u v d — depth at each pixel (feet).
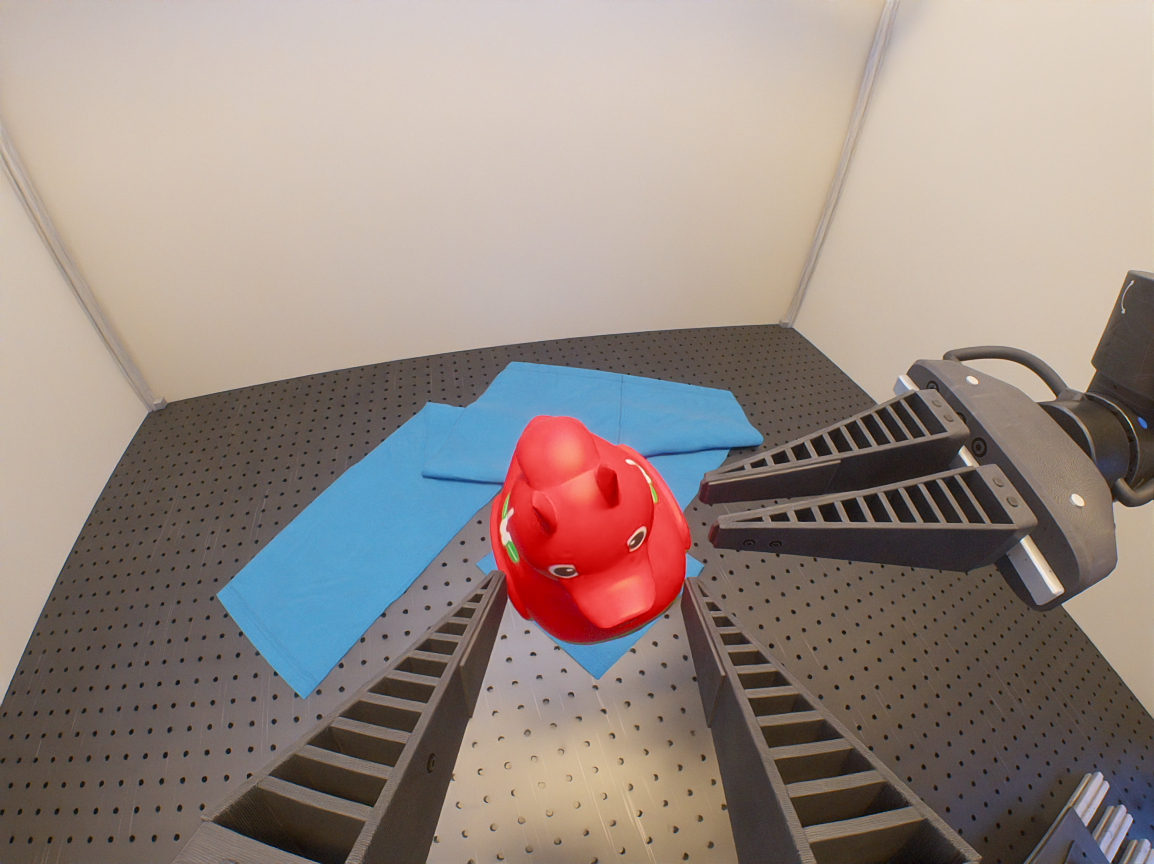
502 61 1.499
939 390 0.488
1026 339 1.485
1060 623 1.319
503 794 0.959
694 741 1.097
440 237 2.014
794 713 0.230
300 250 1.792
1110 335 0.374
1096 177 1.011
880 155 2.012
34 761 0.681
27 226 1.057
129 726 0.856
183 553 1.352
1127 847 0.629
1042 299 1.370
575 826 0.908
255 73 1.191
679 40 1.592
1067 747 0.923
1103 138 0.937
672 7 1.469
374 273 2.023
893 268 2.169
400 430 1.989
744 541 0.420
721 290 2.796
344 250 1.881
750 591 1.498
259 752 0.920
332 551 1.472
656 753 1.071
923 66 1.547
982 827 0.799
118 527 1.370
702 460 1.987
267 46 1.139
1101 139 0.945
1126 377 0.350
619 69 1.647
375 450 1.880
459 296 2.284
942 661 1.245
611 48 1.565
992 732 1.019
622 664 1.282
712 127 1.962
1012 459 0.368
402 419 2.057
